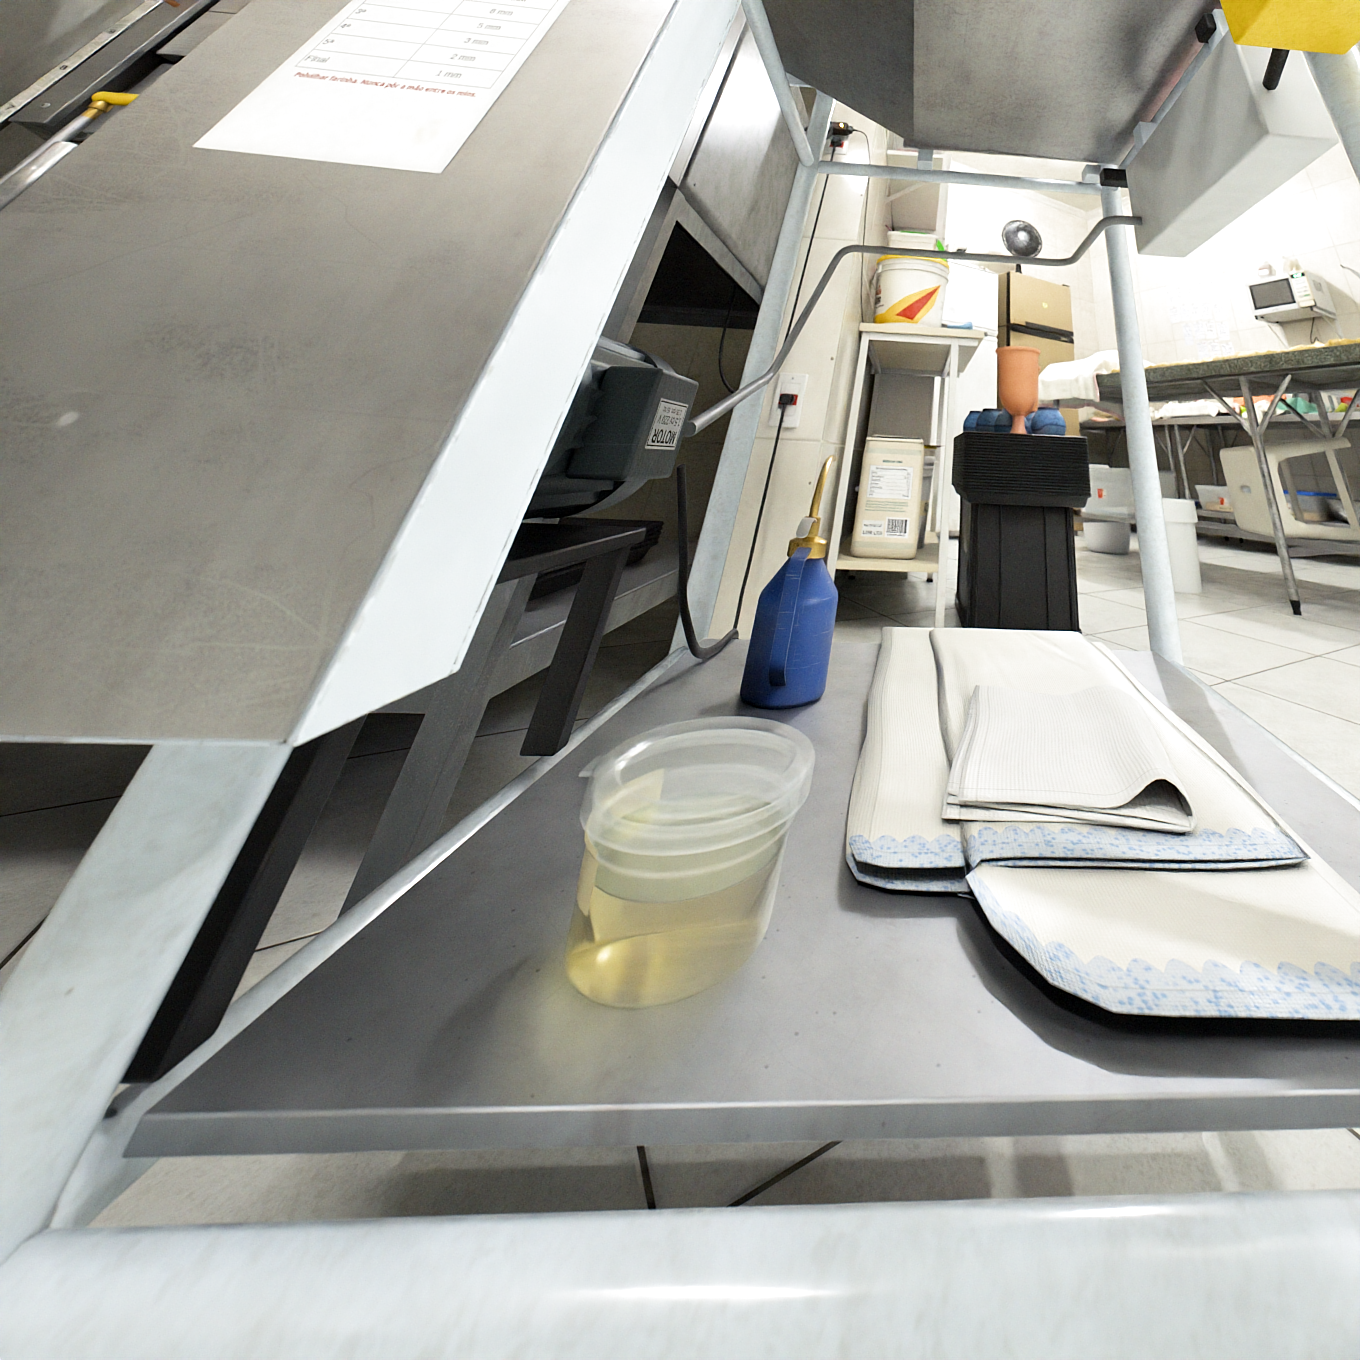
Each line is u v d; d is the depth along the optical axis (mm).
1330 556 3428
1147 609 689
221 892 197
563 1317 143
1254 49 538
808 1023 205
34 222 213
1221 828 307
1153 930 243
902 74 842
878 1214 161
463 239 225
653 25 302
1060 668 541
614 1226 156
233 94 253
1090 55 760
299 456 180
